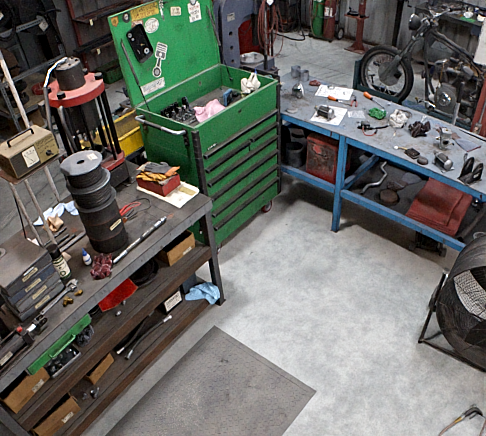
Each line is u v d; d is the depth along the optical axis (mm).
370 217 3906
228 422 2759
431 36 3980
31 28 3704
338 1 5961
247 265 3521
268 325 3195
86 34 5111
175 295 2941
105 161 2443
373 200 3448
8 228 3751
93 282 2179
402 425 2795
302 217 3871
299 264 3544
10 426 2038
